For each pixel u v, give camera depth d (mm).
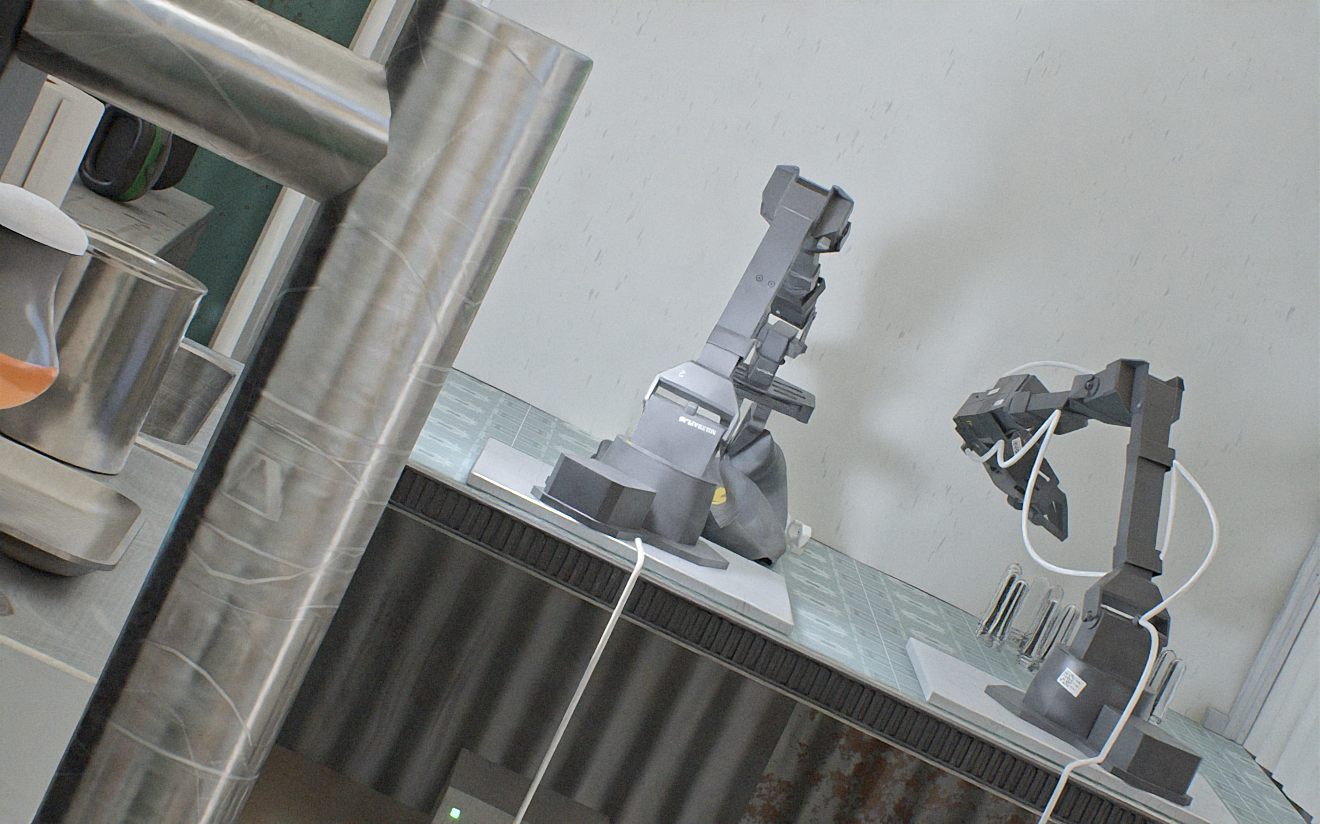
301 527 428
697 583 3878
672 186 4922
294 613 431
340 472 428
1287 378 4953
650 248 4928
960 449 4959
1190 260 4929
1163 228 4927
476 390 4806
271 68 424
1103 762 3917
